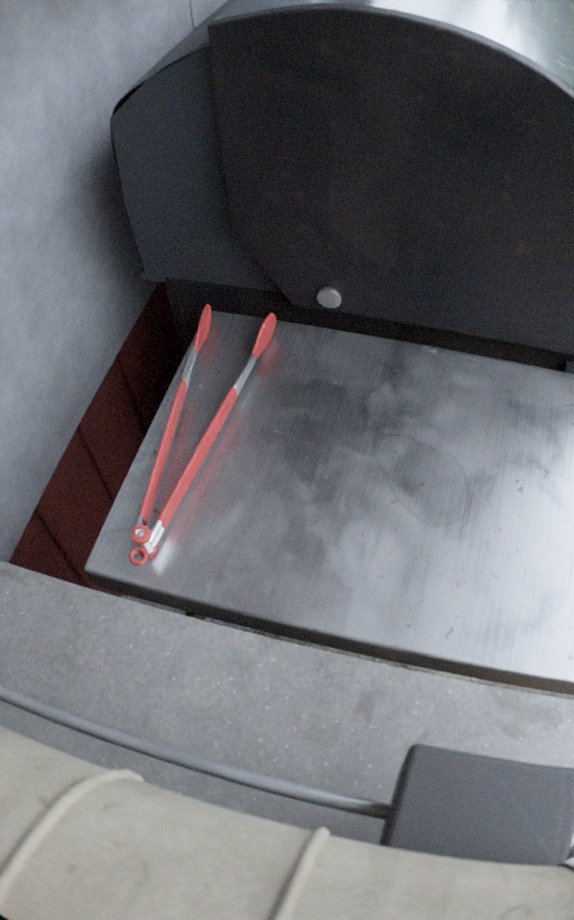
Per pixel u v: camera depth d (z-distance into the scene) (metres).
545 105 0.487
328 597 0.575
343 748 0.499
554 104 0.483
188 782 0.490
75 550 1.012
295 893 0.238
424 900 0.240
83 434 0.981
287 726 0.512
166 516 0.605
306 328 0.744
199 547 0.608
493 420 0.664
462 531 0.601
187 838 0.266
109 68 0.772
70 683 0.537
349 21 0.477
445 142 0.545
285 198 0.638
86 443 0.998
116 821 0.267
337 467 0.645
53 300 0.798
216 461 0.657
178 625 0.563
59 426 0.870
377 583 0.579
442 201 0.593
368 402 0.685
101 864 0.240
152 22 0.829
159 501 0.636
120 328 0.976
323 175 0.606
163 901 0.227
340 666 0.536
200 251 0.748
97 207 0.842
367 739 0.502
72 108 0.727
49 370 0.822
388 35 0.479
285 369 0.714
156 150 0.653
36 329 0.777
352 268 0.684
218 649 0.550
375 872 0.262
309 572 0.589
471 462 0.639
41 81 0.654
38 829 0.247
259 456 0.657
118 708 0.525
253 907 0.231
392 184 0.594
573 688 0.527
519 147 0.527
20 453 0.795
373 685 0.526
